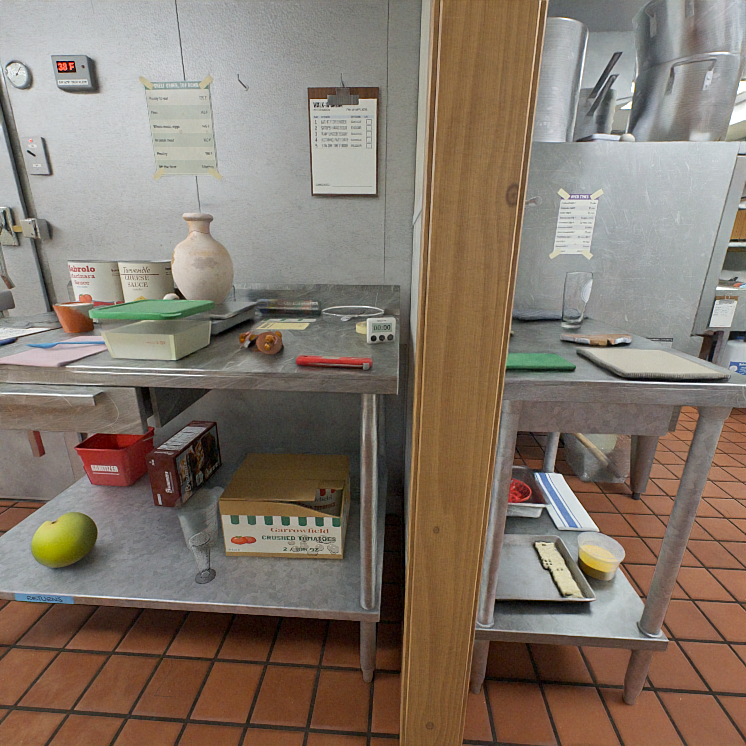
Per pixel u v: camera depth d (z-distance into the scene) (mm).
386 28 1208
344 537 1181
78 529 1091
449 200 558
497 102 518
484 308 601
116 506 1356
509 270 582
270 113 1296
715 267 1520
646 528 1679
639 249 1514
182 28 1238
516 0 485
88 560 1124
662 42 1432
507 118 523
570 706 1023
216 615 1263
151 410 867
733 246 3311
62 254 1478
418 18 1196
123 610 1276
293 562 1125
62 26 1255
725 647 1179
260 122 1306
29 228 1398
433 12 498
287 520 1103
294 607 985
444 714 877
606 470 2032
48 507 1347
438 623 797
